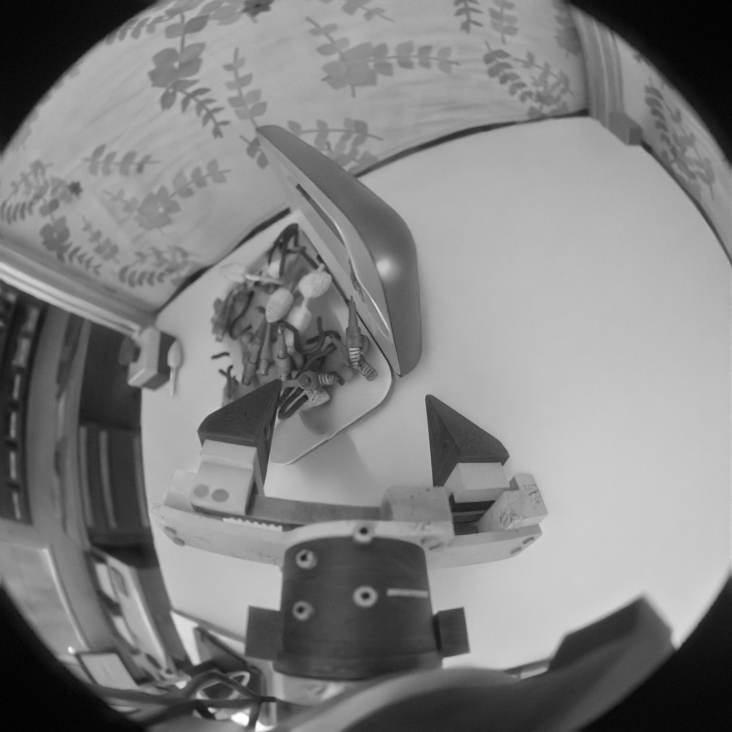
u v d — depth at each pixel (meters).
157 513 0.085
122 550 0.960
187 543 0.098
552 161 0.219
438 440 0.149
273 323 0.258
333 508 0.105
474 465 0.122
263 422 0.124
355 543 0.083
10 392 0.656
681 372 0.133
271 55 0.149
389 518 0.092
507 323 0.212
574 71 0.145
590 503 0.152
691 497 0.102
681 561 0.084
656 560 0.103
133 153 0.195
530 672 0.108
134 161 0.204
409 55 0.175
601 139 0.193
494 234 0.232
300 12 0.105
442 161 0.277
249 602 0.242
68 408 0.750
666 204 0.148
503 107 0.233
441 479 0.135
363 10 0.113
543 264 0.208
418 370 0.233
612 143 0.185
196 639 0.233
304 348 0.246
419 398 0.228
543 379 0.191
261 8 0.086
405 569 0.079
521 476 0.118
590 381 0.174
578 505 0.156
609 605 0.111
